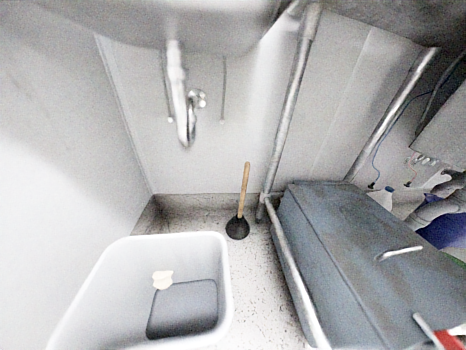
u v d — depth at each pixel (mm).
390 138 648
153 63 372
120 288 285
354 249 301
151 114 456
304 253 388
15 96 181
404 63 444
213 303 442
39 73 207
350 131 596
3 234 171
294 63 346
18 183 188
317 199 450
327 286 293
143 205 574
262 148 597
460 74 486
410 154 738
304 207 412
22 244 191
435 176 920
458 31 299
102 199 355
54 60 227
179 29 154
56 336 163
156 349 168
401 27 332
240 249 627
